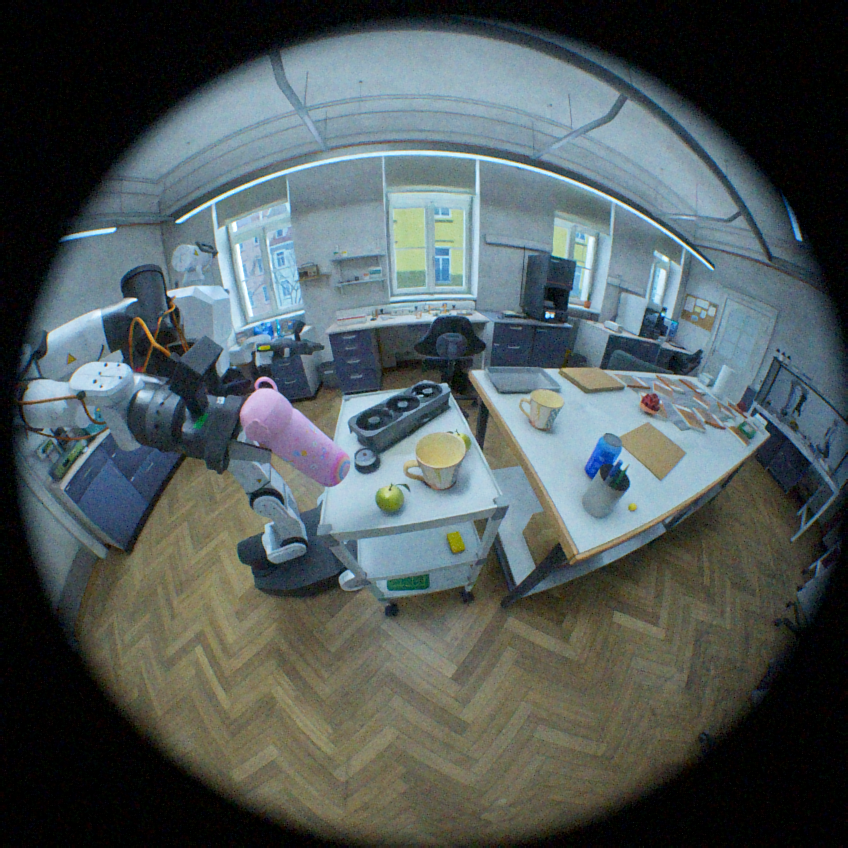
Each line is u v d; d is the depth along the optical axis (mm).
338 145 1172
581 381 929
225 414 232
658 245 2090
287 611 892
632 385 962
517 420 737
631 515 431
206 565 979
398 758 375
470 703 598
